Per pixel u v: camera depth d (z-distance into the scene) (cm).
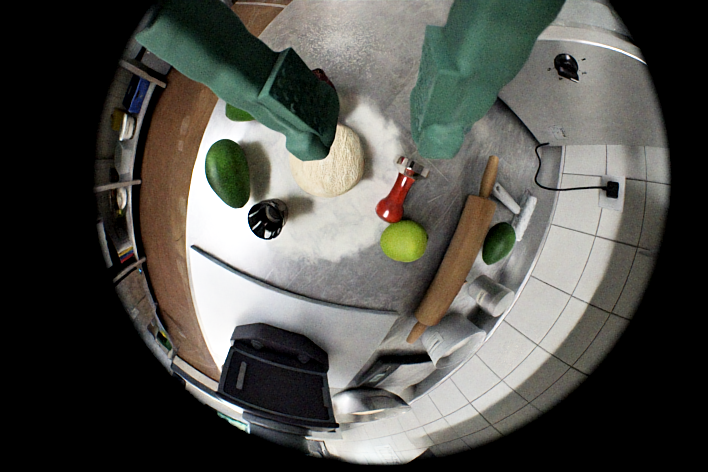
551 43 12.6
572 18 10.7
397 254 23.7
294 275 25.6
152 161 64.7
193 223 19.7
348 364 28.0
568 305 17.5
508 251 29.8
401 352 33.3
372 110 27.3
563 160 34.3
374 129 27.5
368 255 28.8
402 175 25.4
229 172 16.9
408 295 31.6
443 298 27.4
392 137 28.4
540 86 22.2
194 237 19.7
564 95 19.4
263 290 22.8
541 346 16.4
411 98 6.7
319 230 26.4
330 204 26.6
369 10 25.4
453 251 29.2
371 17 25.7
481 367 25.9
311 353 21.7
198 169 19.9
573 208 27.8
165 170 72.5
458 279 27.4
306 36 23.1
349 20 24.7
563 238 28.0
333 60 24.9
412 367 31.1
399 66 27.9
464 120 5.3
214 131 20.4
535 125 33.7
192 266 18.2
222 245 21.7
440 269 30.2
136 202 53.3
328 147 7.2
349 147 22.5
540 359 13.5
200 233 20.2
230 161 17.1
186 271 79.4
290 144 6.4
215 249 21.3
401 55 27.8
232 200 18.0
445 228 32.4
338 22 24.2
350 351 27.8
